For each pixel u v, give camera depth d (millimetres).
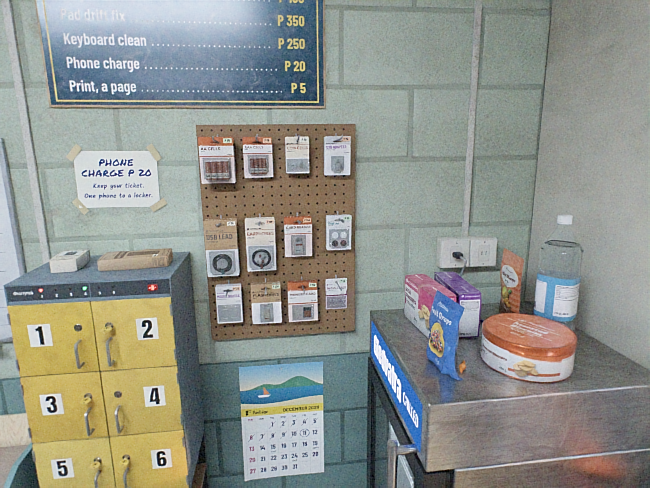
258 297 1205
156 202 1159
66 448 1003
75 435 999
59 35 1044
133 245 1181
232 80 1116
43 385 964
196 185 1168
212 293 1215
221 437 1339
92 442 1008
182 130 1133
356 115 1182
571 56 1118
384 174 1228
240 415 1331
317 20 1111
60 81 1066
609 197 1011
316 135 1159
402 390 957
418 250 1290
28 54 1050
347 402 1369
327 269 1244
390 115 1193
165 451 1037
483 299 1353
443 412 803
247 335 1256
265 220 1151
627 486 900
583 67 1077
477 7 1152
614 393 844
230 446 1349
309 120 1168
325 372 1337
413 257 1292
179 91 1105
